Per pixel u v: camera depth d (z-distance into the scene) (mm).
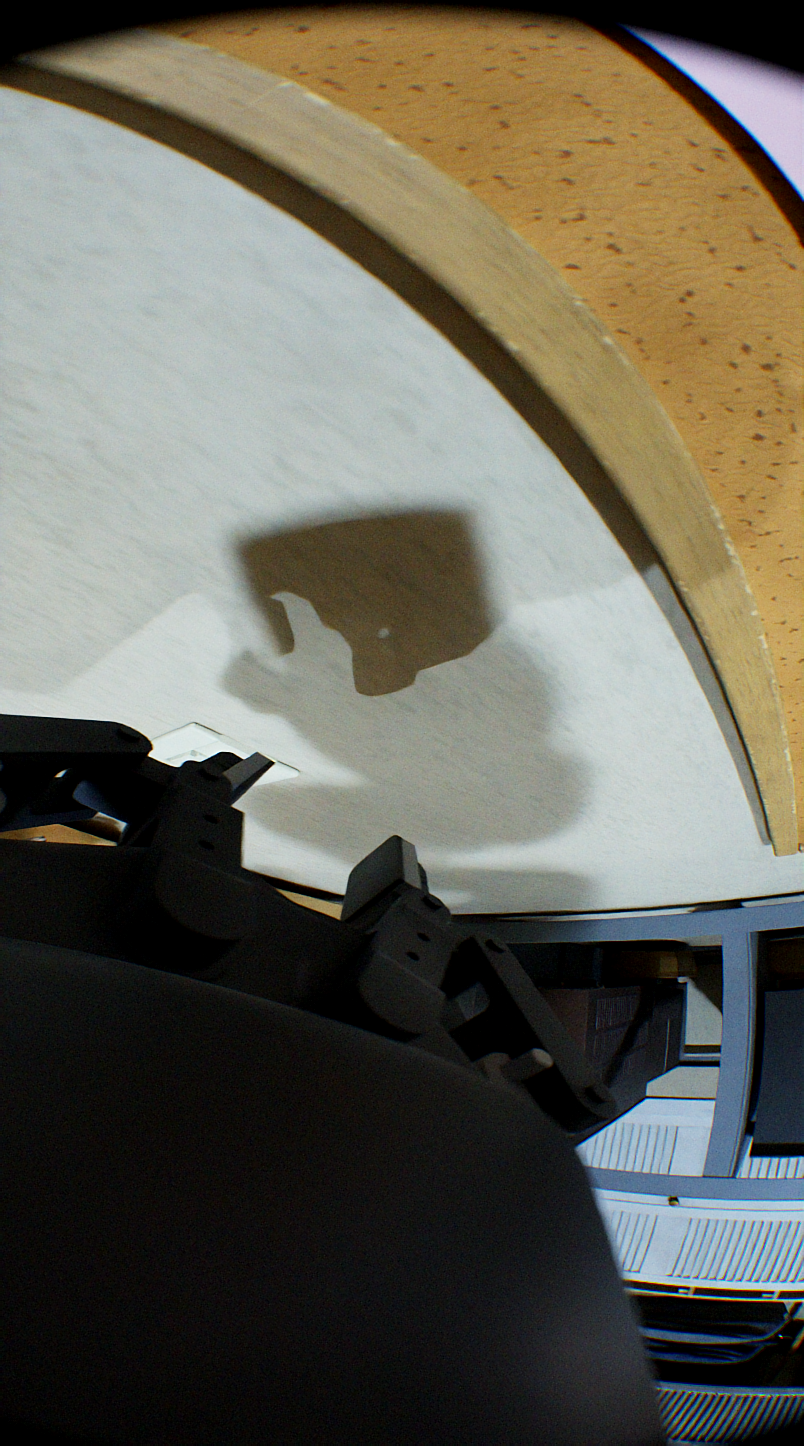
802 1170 793
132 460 109
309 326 73
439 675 191
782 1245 598
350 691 207
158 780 101
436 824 355
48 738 78
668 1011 1009
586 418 76
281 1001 56
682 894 531
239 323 72
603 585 138
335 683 203
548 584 141
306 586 153
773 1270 519
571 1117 62
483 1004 677
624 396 70
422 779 283
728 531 97
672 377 67
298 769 288
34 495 119
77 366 79
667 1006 1006
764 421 70
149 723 253
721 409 71
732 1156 334
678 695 183
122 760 94
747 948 495
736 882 465
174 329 72
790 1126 347
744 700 154
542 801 297
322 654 186
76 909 50
